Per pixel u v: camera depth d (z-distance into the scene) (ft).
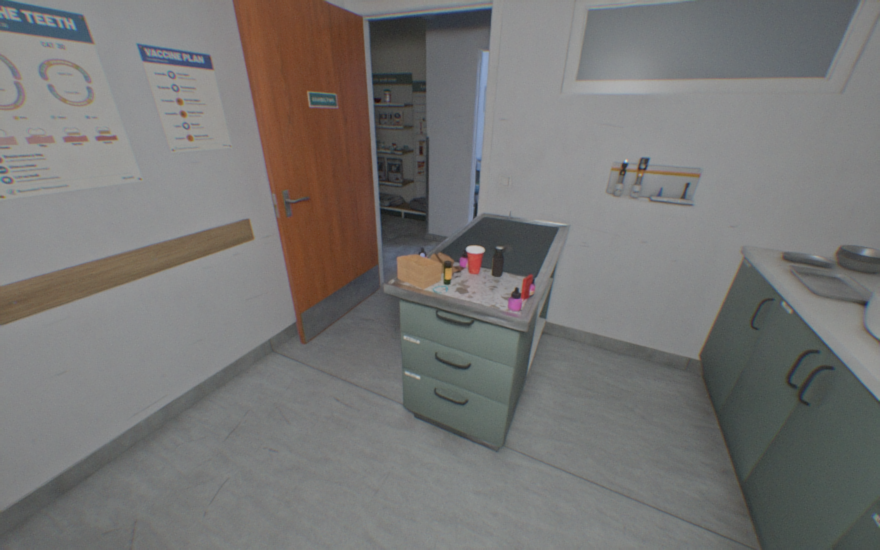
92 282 4.446
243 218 6.258
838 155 5.052
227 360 6.561
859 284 4.450
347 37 7.008
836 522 3.067
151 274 5.097
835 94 4.831
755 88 5.223
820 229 5.457
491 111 6.886
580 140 6.435
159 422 5.625
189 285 5.630
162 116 4.811
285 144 6.146
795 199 5.447
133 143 4.587
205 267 5.809
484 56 15.134
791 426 3.897
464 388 4.857
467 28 10.630
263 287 6.970
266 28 5.392
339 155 7.483
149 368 5.337
